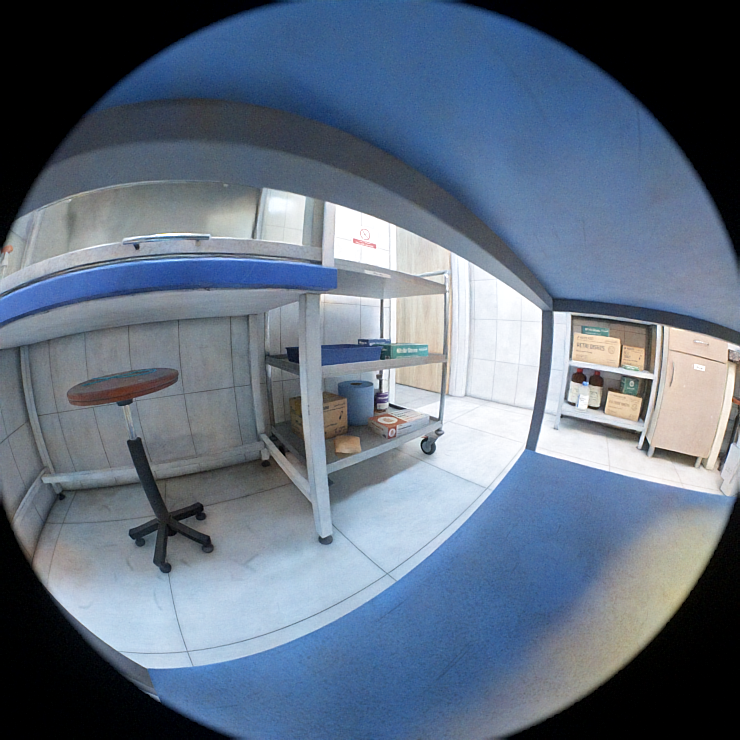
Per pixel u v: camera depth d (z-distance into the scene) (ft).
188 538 1.771
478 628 0.647
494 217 0.729
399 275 2.811
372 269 2.540
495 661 0.412
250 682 0.301
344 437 3.299
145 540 1.461
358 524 2.455
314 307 1.721
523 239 0.869
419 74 0.166
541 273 1.329
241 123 0.218
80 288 0.551
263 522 2.334
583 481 1.653
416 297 8.629
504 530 1.350
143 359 2.408
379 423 3.502
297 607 1.308
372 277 2.683
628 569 0.512
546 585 0.772
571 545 0.993
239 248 1.210
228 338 3.240
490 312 6.980
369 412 3.943
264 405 3.770
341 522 2.479
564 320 5.163
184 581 1.211
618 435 3.726
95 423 1.886
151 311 1.545
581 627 0.362
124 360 2.199
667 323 1.027
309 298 1.683
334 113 0.286
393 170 0.456
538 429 2.415
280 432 3.508
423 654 0.555
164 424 2.706
